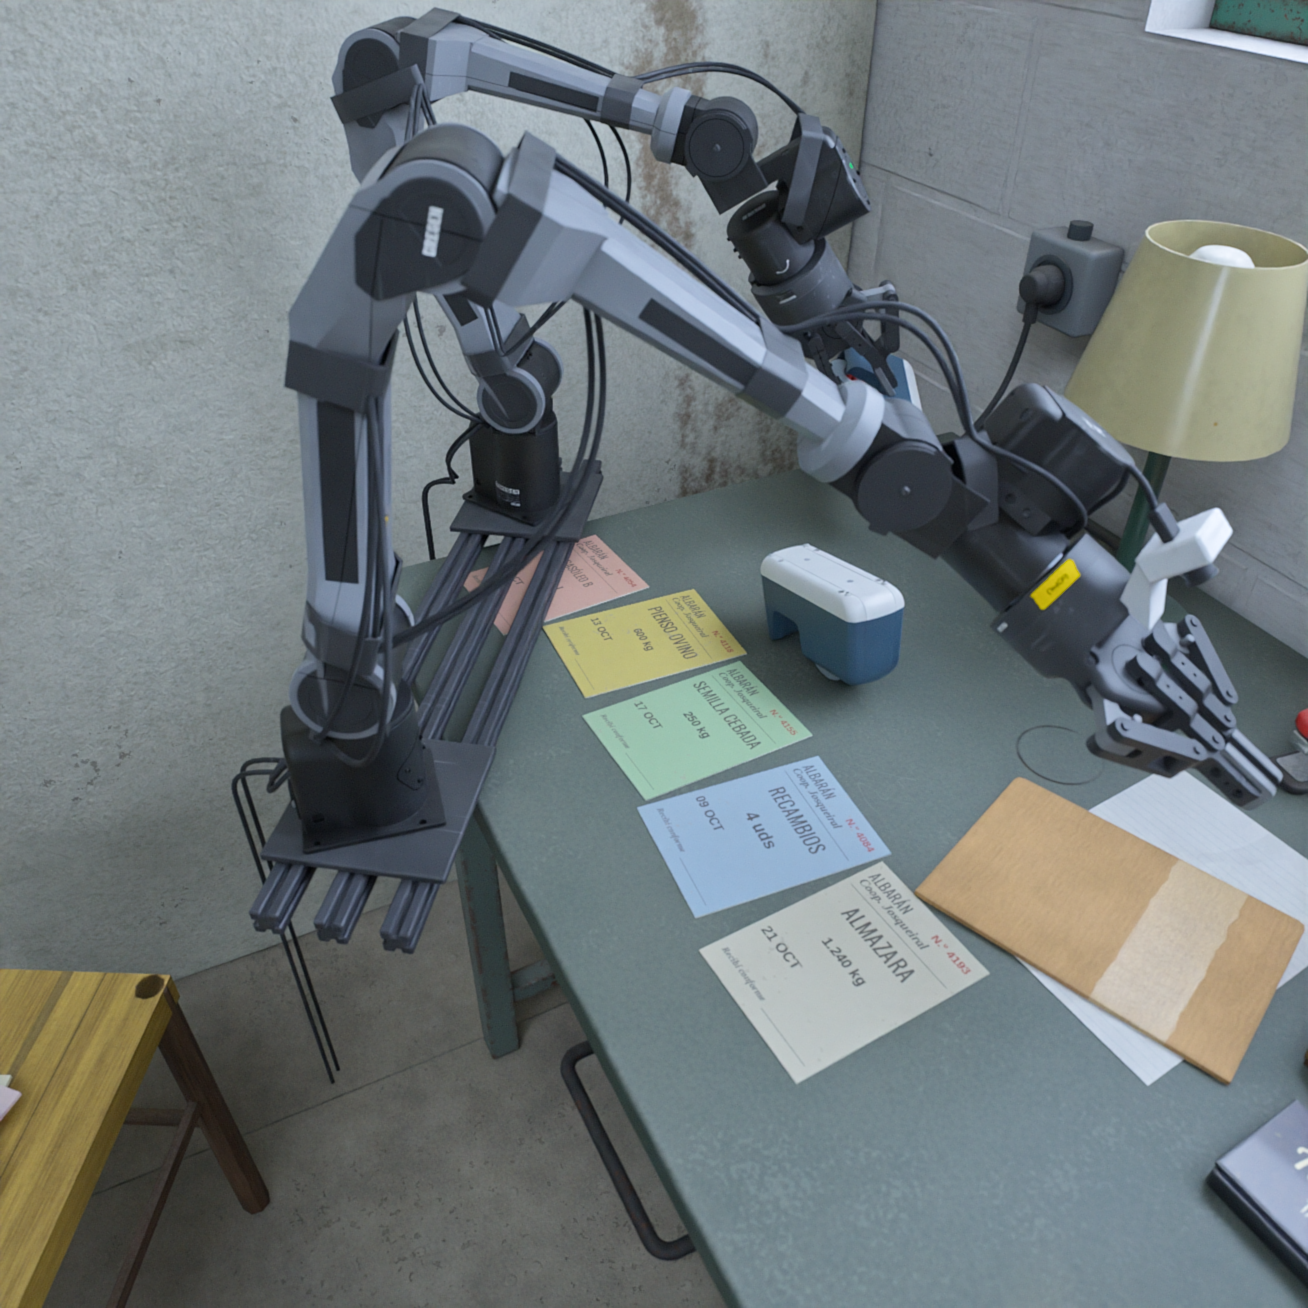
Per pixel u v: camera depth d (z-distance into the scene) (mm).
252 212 1010
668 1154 565
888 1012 634
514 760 806
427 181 451
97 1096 911
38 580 1113
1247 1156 544
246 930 1532
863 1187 551
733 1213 540
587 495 1072
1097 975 649
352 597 598
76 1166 861
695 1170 558
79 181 929
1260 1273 514
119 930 1425
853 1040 619
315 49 956
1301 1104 567
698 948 671
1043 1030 625
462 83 816
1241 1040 613
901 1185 552
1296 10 852
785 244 849
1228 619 956
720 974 655
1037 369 1127
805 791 780
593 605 966
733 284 1300
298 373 519
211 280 1028
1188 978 647
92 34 873
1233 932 674
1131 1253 523
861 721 843
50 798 1264
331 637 597
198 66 922
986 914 687
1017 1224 535
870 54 1209
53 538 1096
